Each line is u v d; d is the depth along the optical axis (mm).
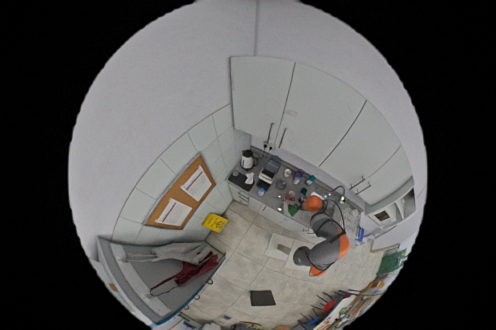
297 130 560
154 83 186
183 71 251
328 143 488
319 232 444
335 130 406
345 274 946
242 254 1489
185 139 491
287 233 1674
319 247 344
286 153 1179
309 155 641
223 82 478
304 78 306
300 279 1168
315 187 1171
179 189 601
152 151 347
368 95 222
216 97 516
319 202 612
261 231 1704
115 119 117
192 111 439
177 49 136
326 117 391
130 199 286
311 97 363
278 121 587
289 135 621
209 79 390
